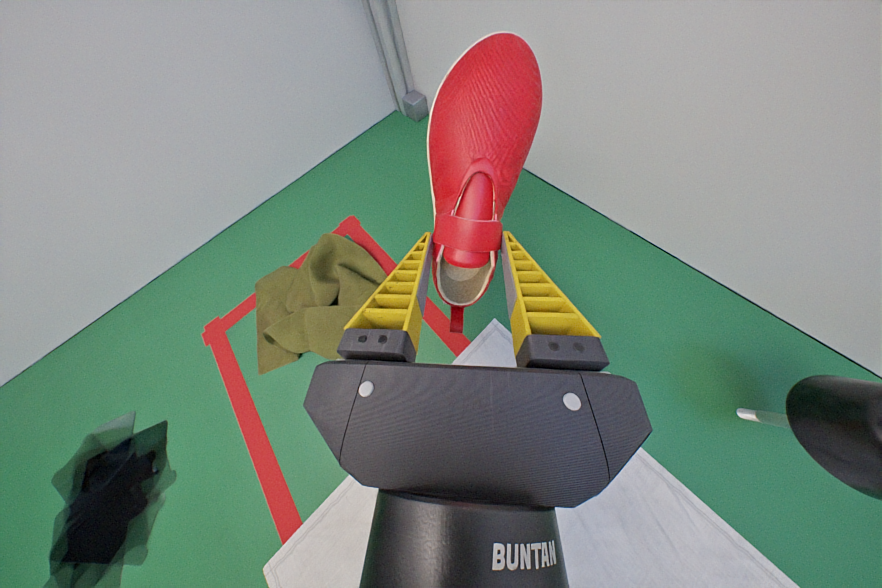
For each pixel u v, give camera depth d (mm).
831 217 178
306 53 348
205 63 292
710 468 214
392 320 125
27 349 355
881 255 173
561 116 280
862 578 178
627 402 79
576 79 243
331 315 299
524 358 107
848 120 147
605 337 269
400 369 91
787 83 154
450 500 58
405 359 108
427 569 51
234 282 378
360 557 224
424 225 368
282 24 313
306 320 306
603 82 227
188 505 262
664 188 250
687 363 248
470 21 285
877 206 160
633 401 80
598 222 327
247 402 298
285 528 241
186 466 279
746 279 250
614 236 315
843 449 142
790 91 155
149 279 401
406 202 392
